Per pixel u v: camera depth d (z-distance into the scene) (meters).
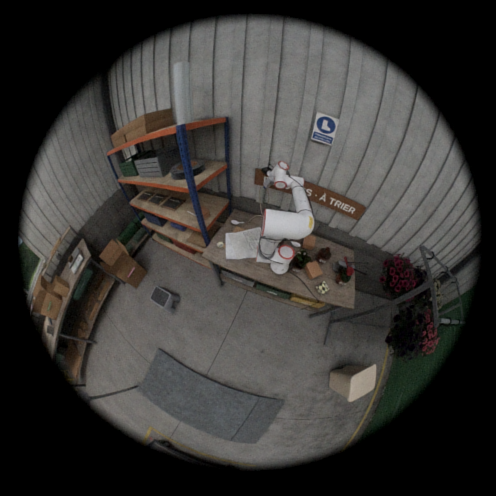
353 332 1.335
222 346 1.306
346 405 0.538
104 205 1.415
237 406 0.748
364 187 0.759
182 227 1.604
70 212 0.747
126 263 1.357
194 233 1.618
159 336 1.253
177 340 1.273
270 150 0.880
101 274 1.400
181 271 1.875
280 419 0.600
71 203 0.726
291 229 0.526
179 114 0.464
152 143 1.095
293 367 1.135
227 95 0.586
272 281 1.007
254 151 0.938
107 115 0.559
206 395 0.818
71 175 0.553
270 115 0.646
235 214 1.424
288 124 0.674
